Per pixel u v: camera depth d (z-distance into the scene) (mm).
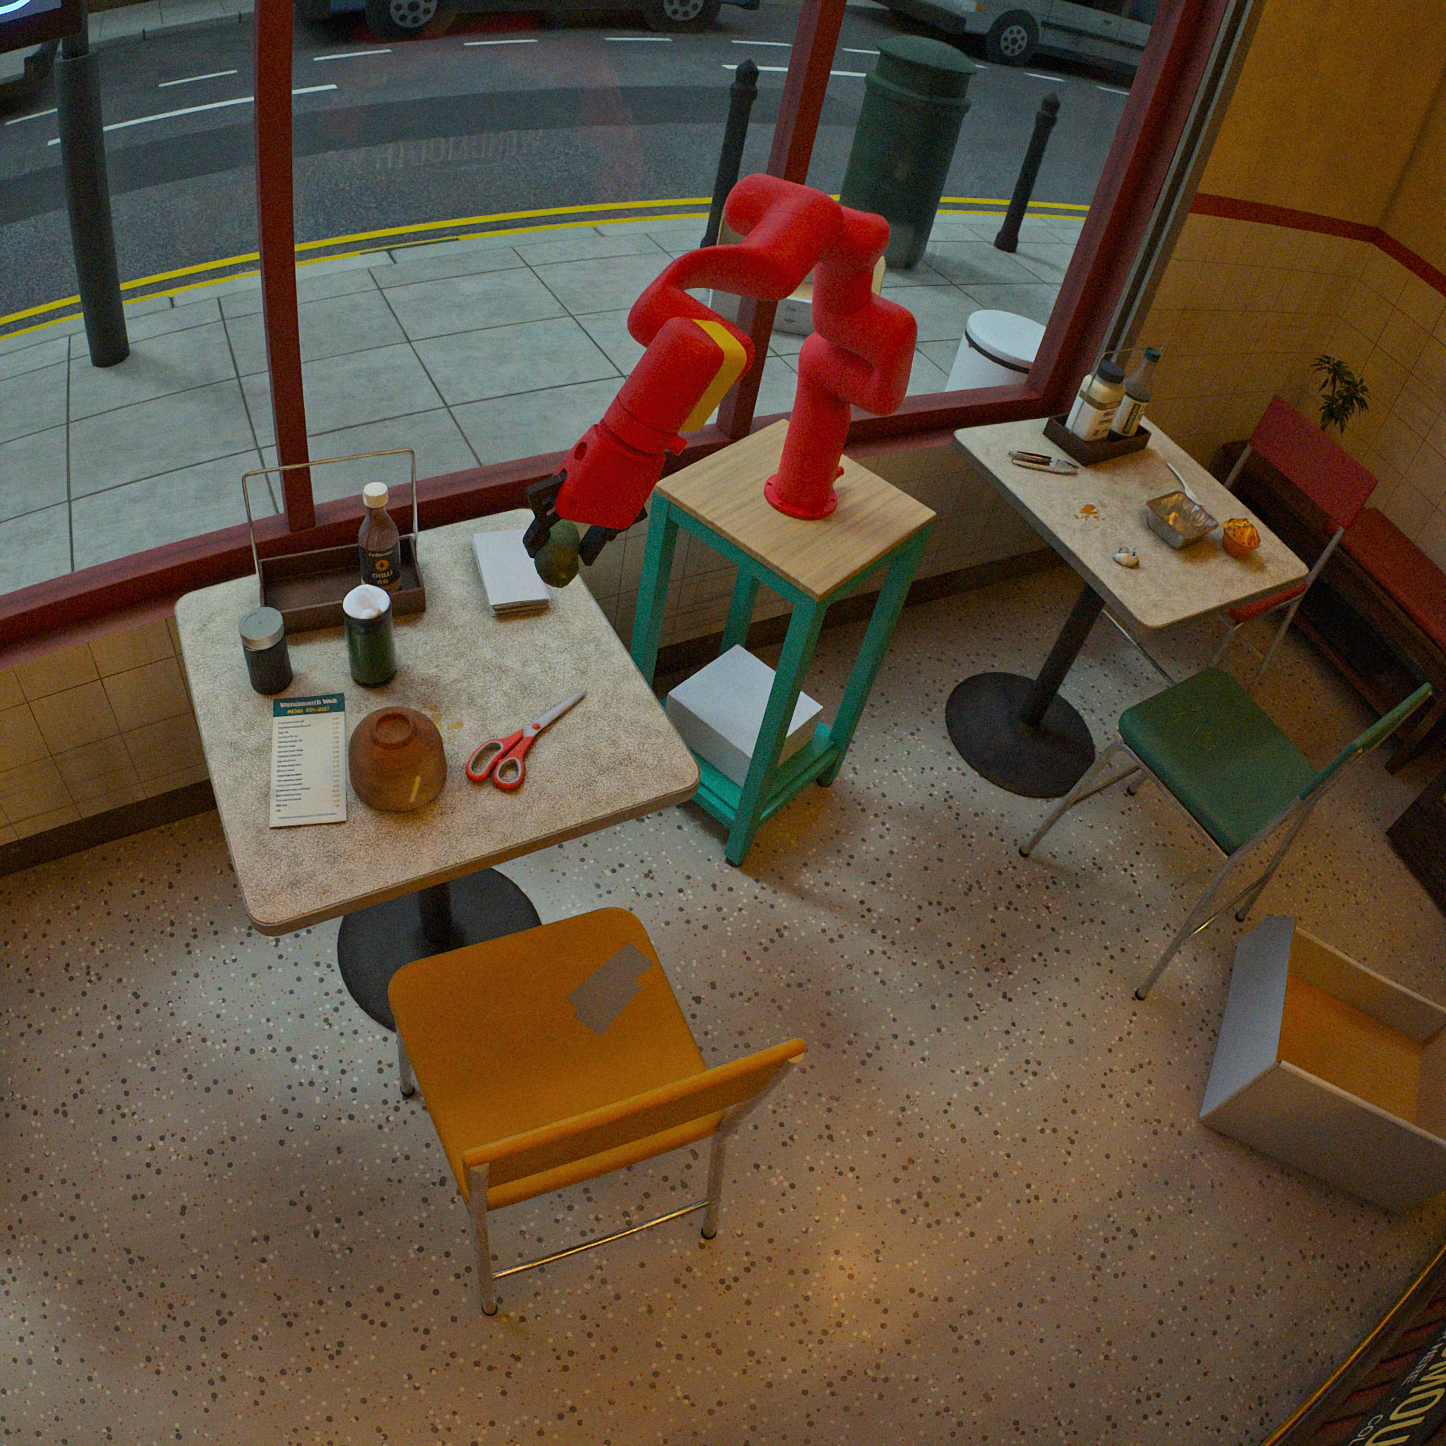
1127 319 2298
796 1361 1544
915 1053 1971
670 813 2249
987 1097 1929
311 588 1468
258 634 1260
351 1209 1584
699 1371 1511
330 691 1358
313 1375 1377
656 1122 1069
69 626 1589
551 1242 1619
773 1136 1817
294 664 1377
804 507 1726
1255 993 1995
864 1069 1933
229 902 1913
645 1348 1524
